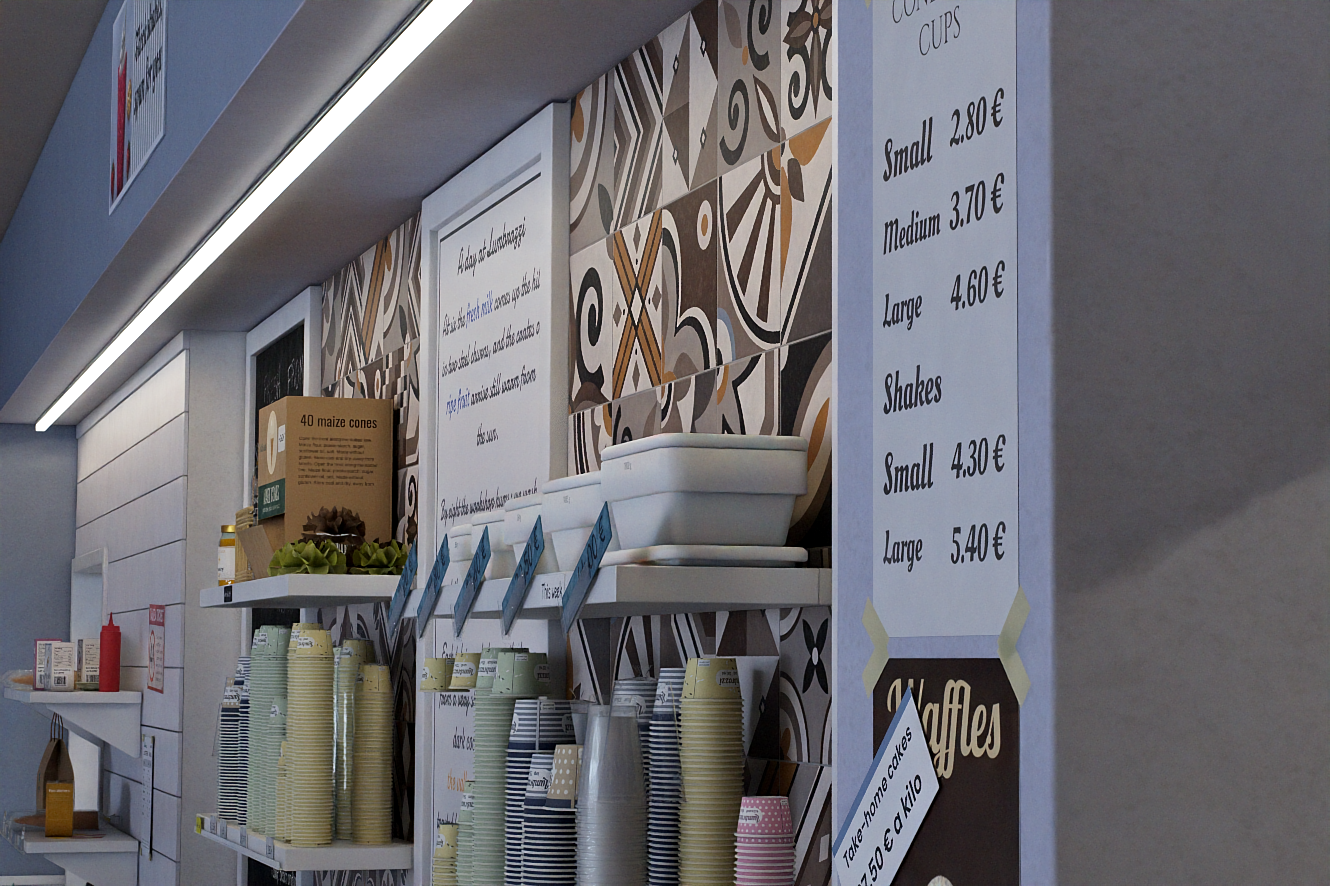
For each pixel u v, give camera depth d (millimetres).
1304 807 1525
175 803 6498
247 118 4015
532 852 3062
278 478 4940
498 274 4205
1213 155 1538
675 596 2724
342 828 4800
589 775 2888
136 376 7514
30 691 7234
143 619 7243
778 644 2964
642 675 3448
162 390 6979
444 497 4525
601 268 3684
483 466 4265
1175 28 1537
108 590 8137
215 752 6516
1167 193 1528
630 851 2871
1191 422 1522
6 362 8516
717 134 3218
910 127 1701
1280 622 1529
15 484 9185
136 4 5081
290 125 4065
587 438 3727
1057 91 1513
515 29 3442
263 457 5096
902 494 1696
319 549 4645
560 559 3143
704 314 3246
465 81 3751
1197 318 1528
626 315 3562
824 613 2831
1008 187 1557
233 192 4648
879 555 1730
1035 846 1500
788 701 2928
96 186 5802
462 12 3354
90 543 8720
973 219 1603
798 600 2761
